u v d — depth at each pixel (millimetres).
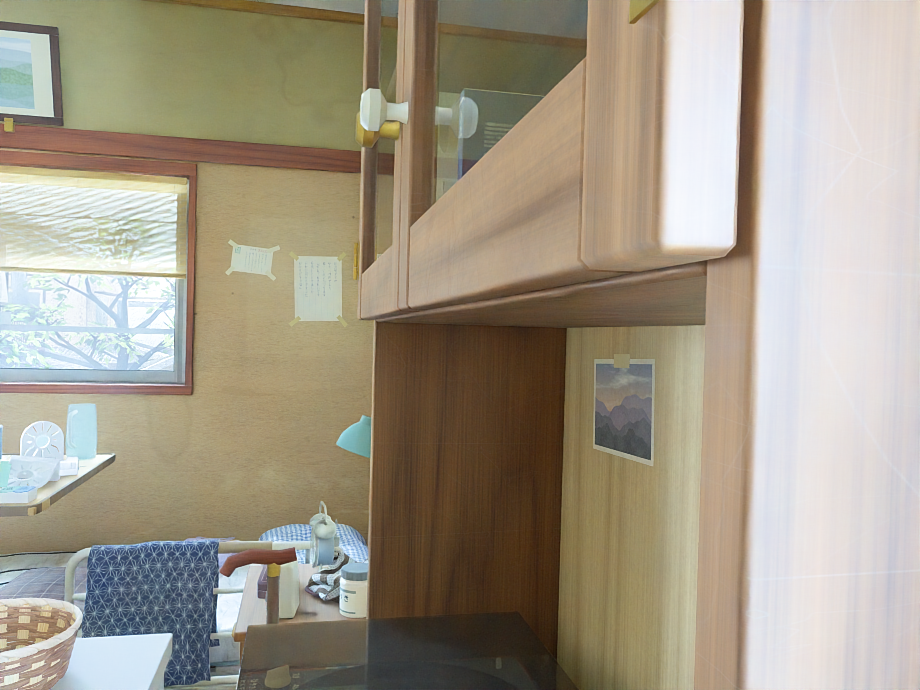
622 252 158
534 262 219
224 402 2850
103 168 2729
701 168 143
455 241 333
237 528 2870
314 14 2865
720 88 143
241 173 2846
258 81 2851
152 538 2807
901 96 150
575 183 187
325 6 2851
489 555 922
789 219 145
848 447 149
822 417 148
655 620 688
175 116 2793
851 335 149
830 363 148
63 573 2145
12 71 2618
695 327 631
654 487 696
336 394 2937
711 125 143
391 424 894
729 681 149
